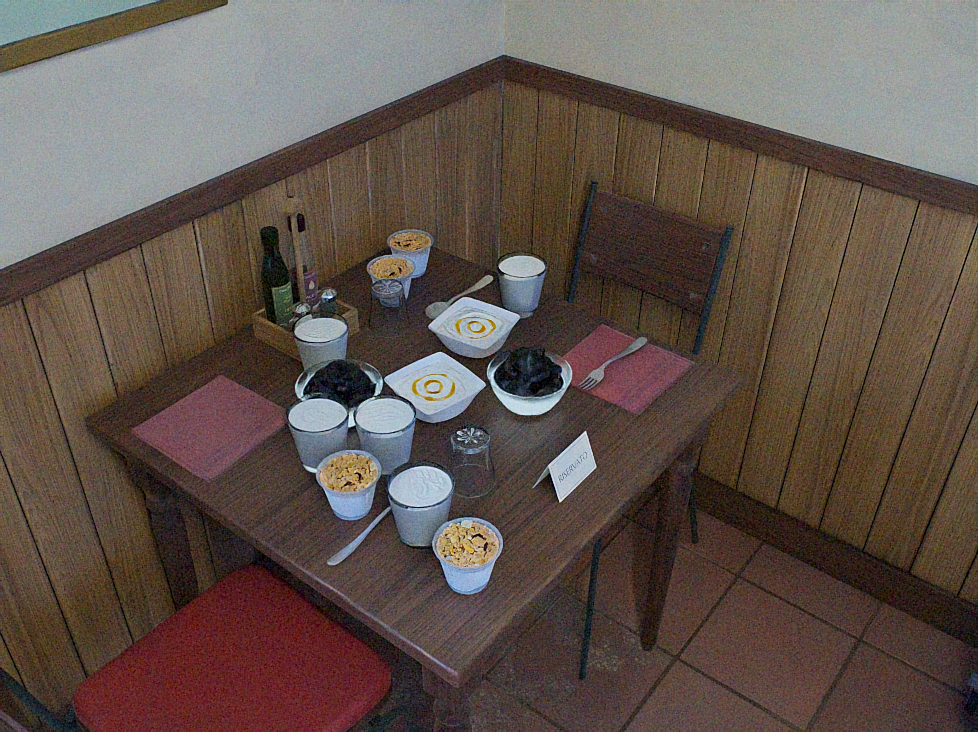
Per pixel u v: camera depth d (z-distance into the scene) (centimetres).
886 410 202.5
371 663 155.4
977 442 192.9
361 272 196.8
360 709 150.2
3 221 140.2
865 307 194.5
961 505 201.8
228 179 168.2
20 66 131.2
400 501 130.8
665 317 227.8
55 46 134.0
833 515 224.1
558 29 208.9
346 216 199.5
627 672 209.0
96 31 137.9
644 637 210.8
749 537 241.4
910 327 190.4
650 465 151.3
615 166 216.6
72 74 140.1
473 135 223.9
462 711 136.5
